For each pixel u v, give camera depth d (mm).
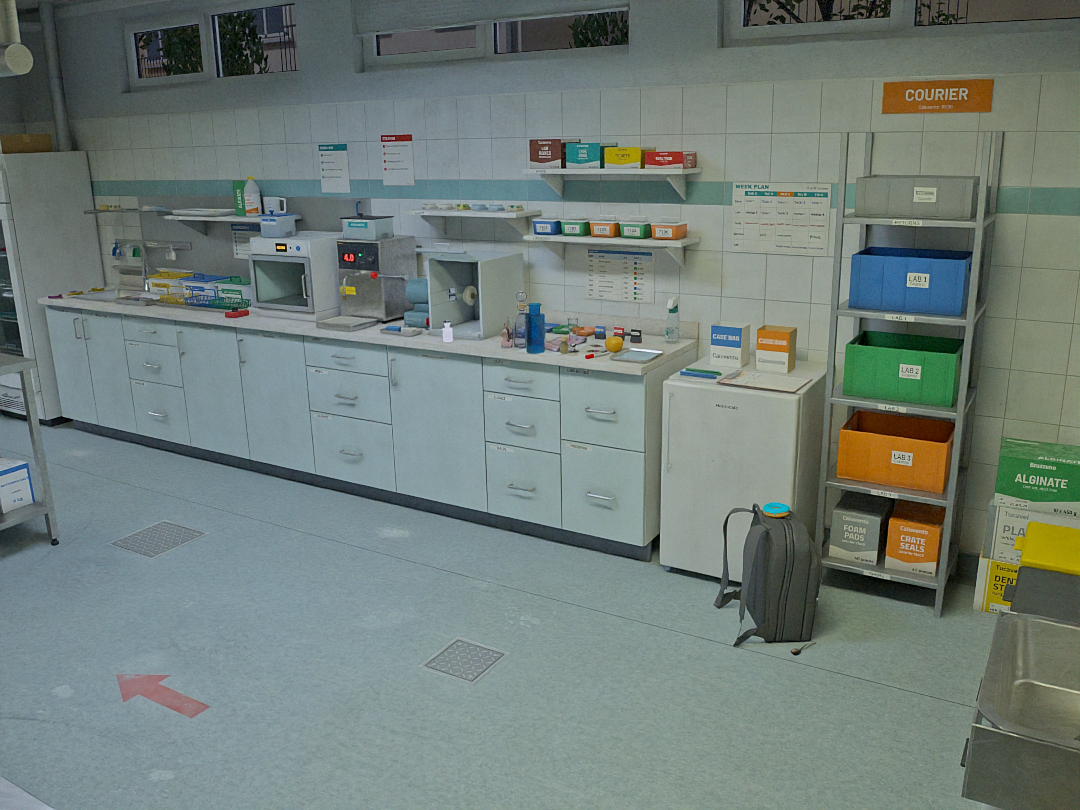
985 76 3363
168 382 5362
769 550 3299
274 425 4975
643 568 3992
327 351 4634
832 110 3676
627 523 3970
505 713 2997
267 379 4914
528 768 2728
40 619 3631
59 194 6003
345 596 3795
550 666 3262
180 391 5324
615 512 3988
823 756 2746
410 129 4749
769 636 3359
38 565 4110
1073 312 3409
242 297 5268
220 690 3144
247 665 3296
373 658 3332
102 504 4813
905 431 3760
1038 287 3450
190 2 5329
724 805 2554
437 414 4366
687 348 4113
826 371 3800
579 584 3861
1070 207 3329
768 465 3568
